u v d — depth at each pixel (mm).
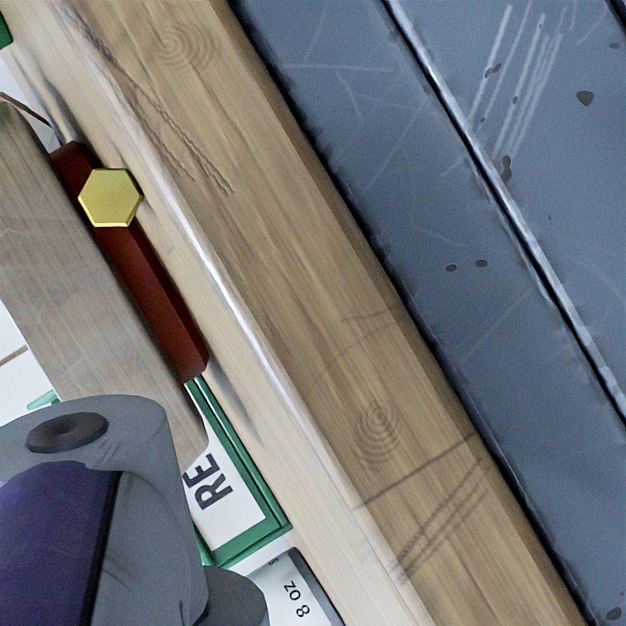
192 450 438
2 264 389
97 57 279
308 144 286
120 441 112
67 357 392
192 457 443
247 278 282
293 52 291
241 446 611
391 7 295
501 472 298
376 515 285
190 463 448
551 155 299
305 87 292
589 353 301
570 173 299
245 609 126
